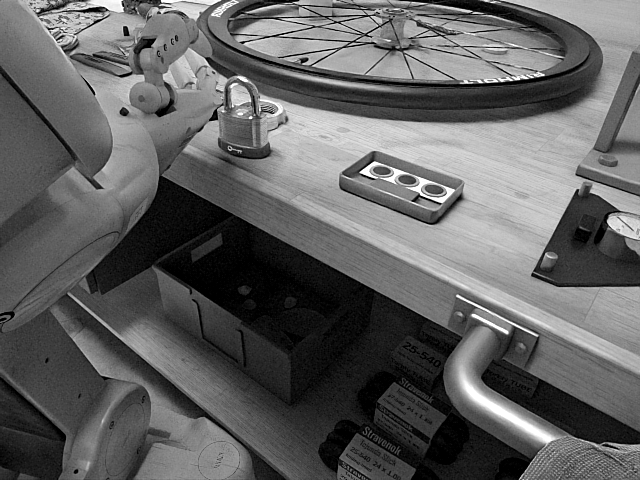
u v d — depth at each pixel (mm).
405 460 856
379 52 734
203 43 335
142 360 1381
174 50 292
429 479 839
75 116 128
